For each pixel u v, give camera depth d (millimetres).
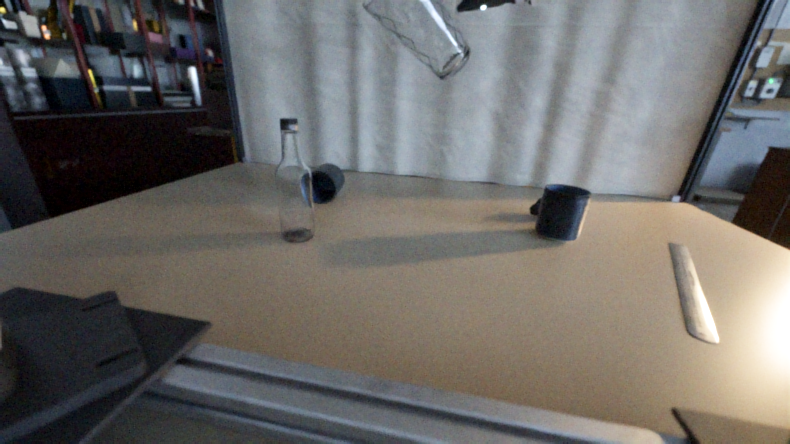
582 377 294
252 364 243
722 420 211
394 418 208
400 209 702
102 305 276
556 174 909
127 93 2033
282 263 462
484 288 424
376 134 977
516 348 324
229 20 928
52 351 227
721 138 3711
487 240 569
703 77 764
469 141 921
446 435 199
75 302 278
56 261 439
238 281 414
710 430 204
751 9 697
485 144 929
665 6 727
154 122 2212
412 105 924
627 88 797
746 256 555
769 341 352
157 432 230
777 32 3255
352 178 936
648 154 857
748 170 3777
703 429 204
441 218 661
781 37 3263
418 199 775
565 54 799
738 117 3404
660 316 385
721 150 3756
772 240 2176
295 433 220
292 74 957
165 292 385
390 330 341
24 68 1586
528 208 749
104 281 401
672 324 372
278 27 911
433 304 387
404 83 899
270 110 997
